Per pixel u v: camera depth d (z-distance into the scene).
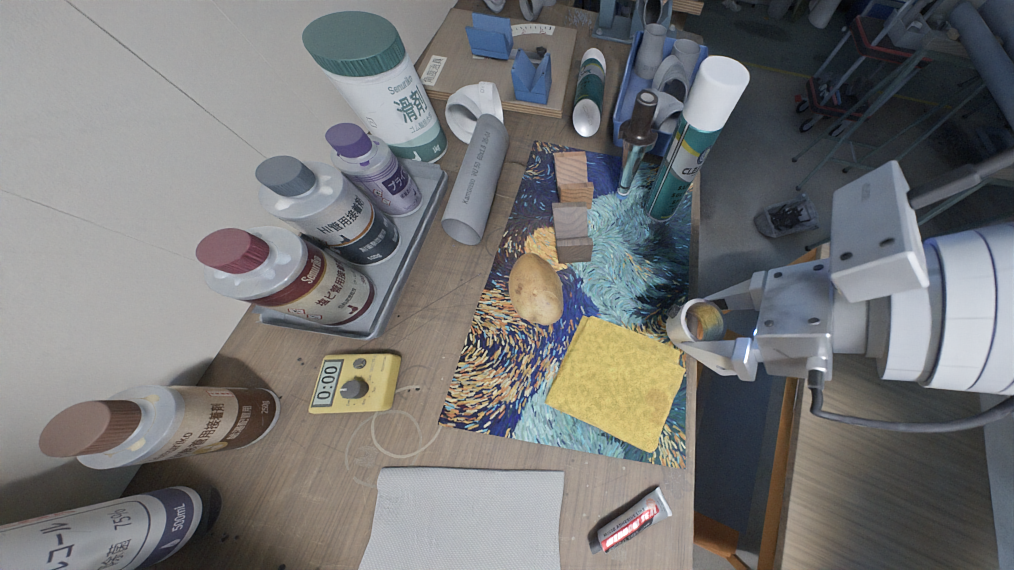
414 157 0.396
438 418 0.294
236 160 0.284
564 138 0.461
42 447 0.176
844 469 0.439
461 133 0.428
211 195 0.271
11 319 0.187
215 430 0.231
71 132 0.196
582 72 0.440
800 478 0.428
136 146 0.223
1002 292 0.098
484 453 0.286
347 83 0.300
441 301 0.340
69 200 0.200
